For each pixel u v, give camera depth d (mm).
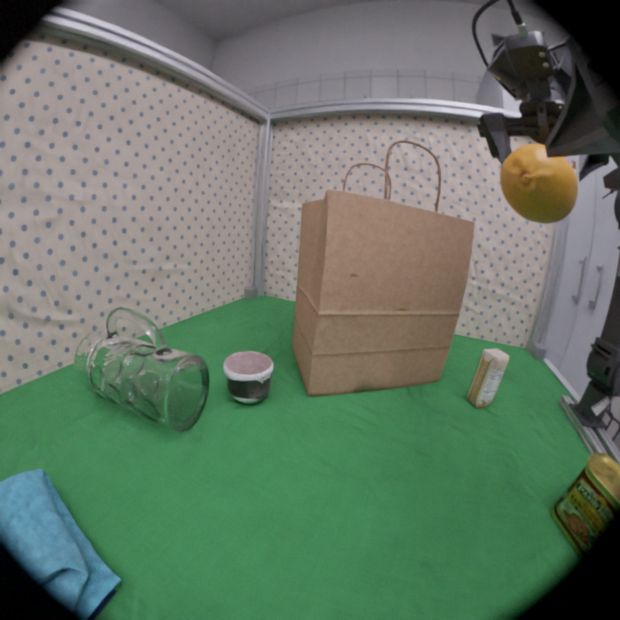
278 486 237
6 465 143
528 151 130
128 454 239
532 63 114
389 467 264
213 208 697
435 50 843
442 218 347
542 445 249
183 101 488
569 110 67
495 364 336
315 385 397
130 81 347
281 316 762
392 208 330
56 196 307
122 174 420
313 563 153
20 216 253
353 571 144
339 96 1142
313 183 790
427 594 110
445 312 396
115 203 426
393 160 664
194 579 124
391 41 919
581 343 585
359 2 875
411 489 229
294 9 997
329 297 351
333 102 652
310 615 105
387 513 202
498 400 377
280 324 701
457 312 402
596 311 537
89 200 371
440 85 906
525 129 171
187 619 87
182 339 561
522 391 395
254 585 129
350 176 734
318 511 209
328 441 309
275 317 750
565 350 627
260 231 874
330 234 325
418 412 365
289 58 1178
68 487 165
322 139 738
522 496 181
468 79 828
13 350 270
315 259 407
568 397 319
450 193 618
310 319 404
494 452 262
